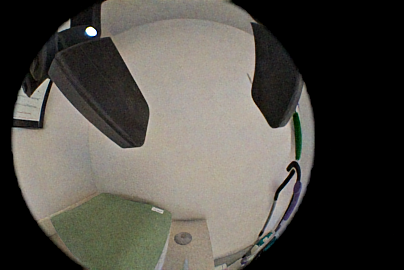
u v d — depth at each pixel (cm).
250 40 21.9
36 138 11.6
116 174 40.4
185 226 28.2
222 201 31.0
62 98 24.5
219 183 31.8
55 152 22.1
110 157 41.0
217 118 32.4
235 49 28.0
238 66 29.0
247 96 29.1
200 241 18.0
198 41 32.7
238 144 30.5
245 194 28.6
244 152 29.8
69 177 27.5
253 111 28.6
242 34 23.0
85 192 34.7
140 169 38.0
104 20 20.5
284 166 21.4
